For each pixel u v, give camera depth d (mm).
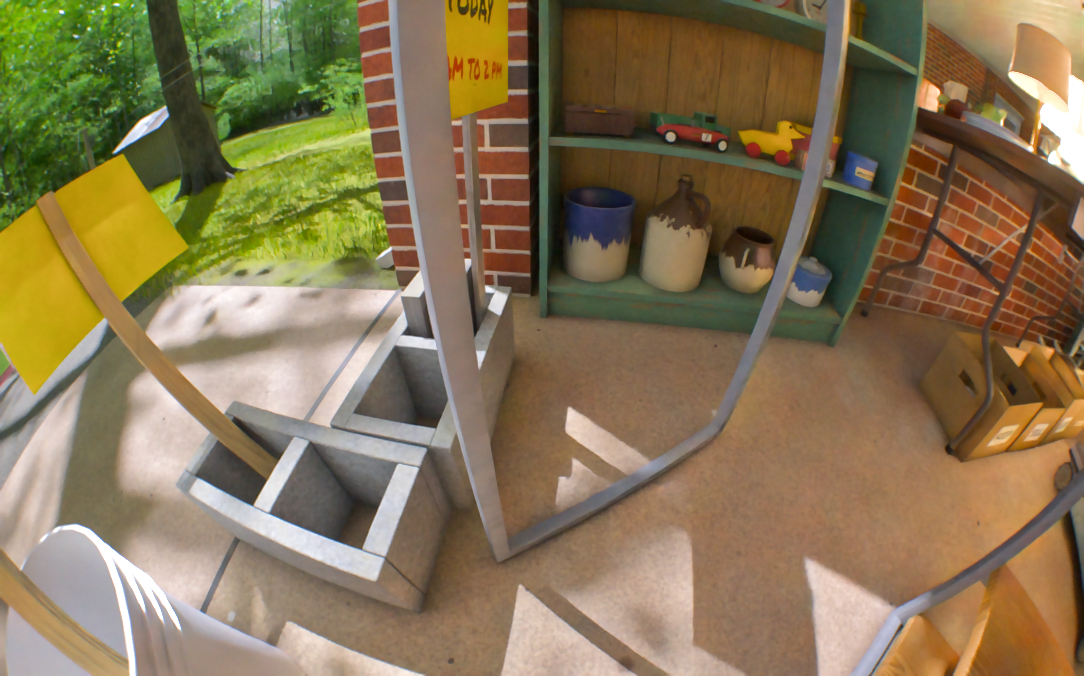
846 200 803
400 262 1078
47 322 228
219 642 216
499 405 755
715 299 908
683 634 412
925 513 464
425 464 464
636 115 894
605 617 446
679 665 375
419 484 446
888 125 561
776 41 665
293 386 813
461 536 553
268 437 504
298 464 441
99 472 516
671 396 788
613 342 933
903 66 408
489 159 851
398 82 145
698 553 514
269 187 3359
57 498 397
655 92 843
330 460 496
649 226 893
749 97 789
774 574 462
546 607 462
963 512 425
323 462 500
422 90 146
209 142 4035
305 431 480
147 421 681
